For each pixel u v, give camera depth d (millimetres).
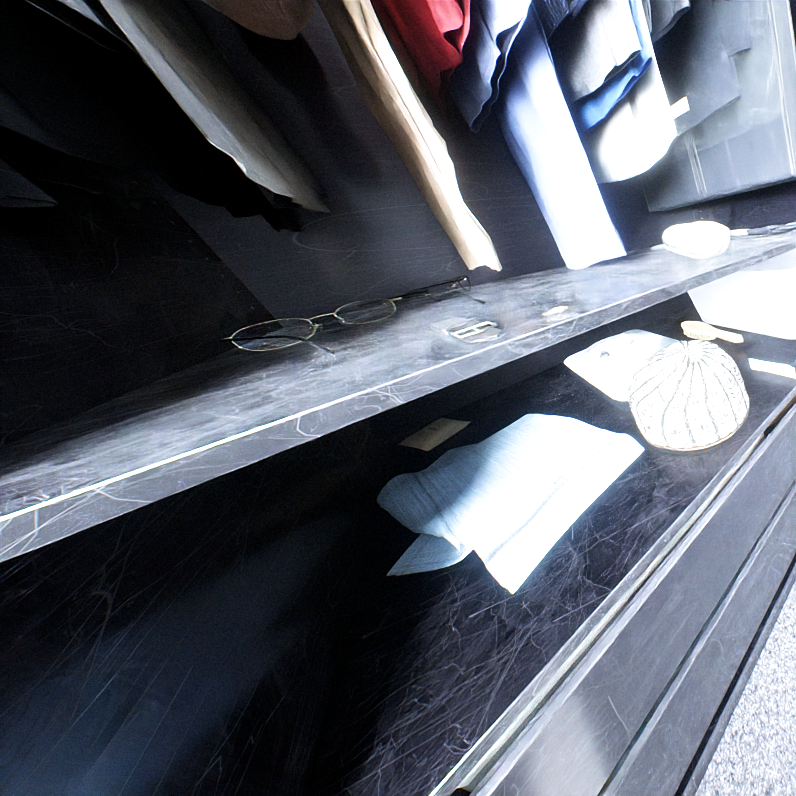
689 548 306
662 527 289
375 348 215
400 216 519
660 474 351
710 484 329
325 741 189
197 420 136
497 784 186
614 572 257
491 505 322
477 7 313
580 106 501
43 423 164
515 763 193
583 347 775
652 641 275
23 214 216
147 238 306
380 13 454
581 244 493
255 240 417
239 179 325
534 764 202
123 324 234
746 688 413
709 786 346
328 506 312
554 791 213
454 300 414
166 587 169
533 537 287
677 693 304
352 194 478
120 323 232
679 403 362
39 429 161
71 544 148
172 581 173
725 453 366
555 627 227
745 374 538
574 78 446
